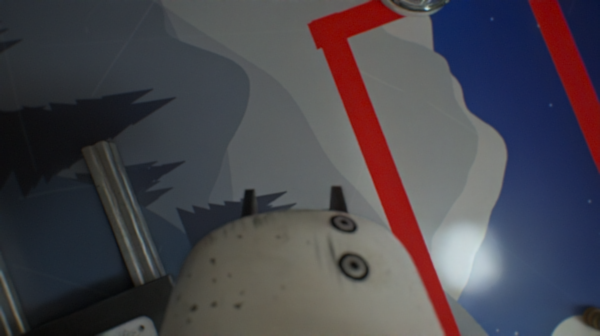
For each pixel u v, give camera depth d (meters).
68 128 0.287
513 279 0.303
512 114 0.307
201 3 0.296
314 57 0.300
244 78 0.296
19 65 0.287
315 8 0.301
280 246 0.077
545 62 0.310
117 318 0.259
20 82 0.286
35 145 0.286
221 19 0.296
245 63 0.296
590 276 0.306
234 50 0.296
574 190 0.308
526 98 0.308
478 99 0.306
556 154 0.308
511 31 0.309
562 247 0.306
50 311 0.282
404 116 0.302
